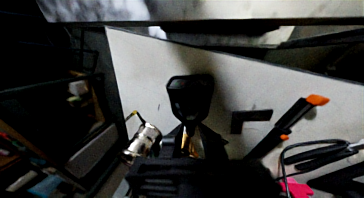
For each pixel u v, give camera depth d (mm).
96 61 1108
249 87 136
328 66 644
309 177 210
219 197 86
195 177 76
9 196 1060
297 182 229
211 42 655
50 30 1021
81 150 1187
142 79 168
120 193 450
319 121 140
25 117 678
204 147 142
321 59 682
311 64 708
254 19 161
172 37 690
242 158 226
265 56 742
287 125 143
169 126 221
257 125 167
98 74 1120
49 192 1043
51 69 1106
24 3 837
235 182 72
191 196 75
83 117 1601
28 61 941
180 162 98
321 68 708
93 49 1033
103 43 972
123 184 479
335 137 148
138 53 144
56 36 1047
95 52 1016
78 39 1009
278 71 118
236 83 137
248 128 175
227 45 653
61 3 212
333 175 180
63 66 1152
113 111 1558
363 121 127
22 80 937
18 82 918
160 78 159
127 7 190
